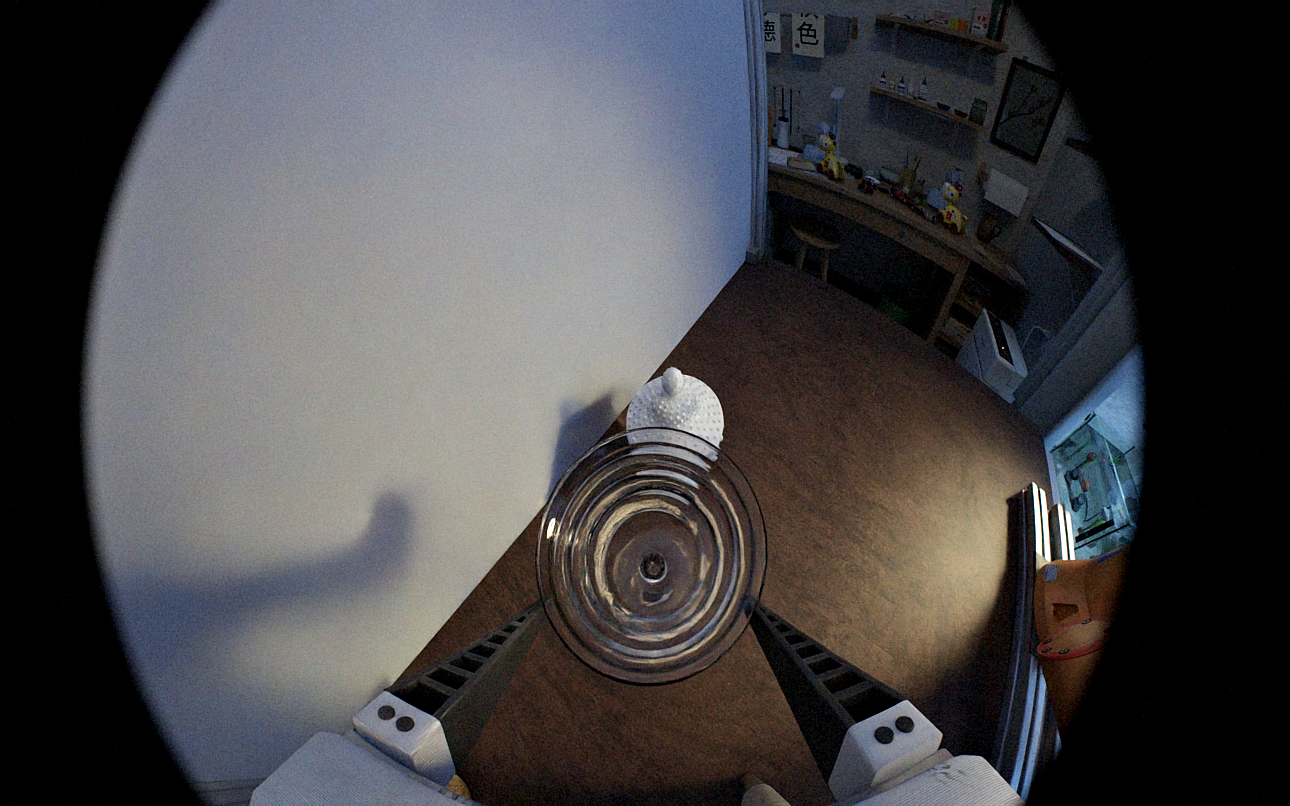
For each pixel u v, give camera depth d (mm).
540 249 271
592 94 224
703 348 541
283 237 100
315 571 179
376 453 214
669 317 499
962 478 278
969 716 113
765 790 142
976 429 302
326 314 145
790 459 396
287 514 149
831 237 1193
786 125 1107
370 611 244
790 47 871
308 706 176
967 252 552
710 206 462
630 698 277
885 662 209
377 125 117
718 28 275
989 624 156
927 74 483
